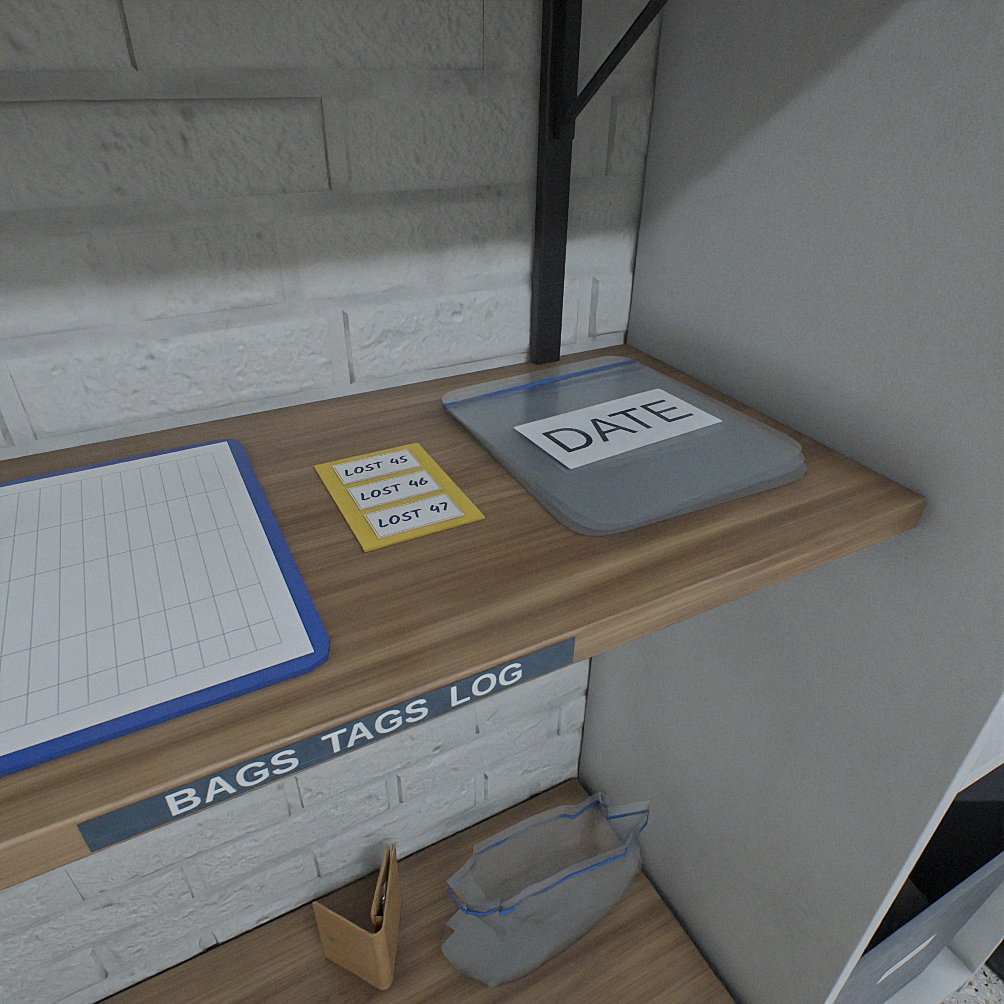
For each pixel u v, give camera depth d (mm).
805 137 426
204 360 475
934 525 413
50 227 402
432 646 303
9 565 343
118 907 685
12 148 372
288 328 492
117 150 395
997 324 356
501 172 509
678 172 526
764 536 376
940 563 415
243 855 733
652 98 536
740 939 707
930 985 1095
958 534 401
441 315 539
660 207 553
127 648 295
